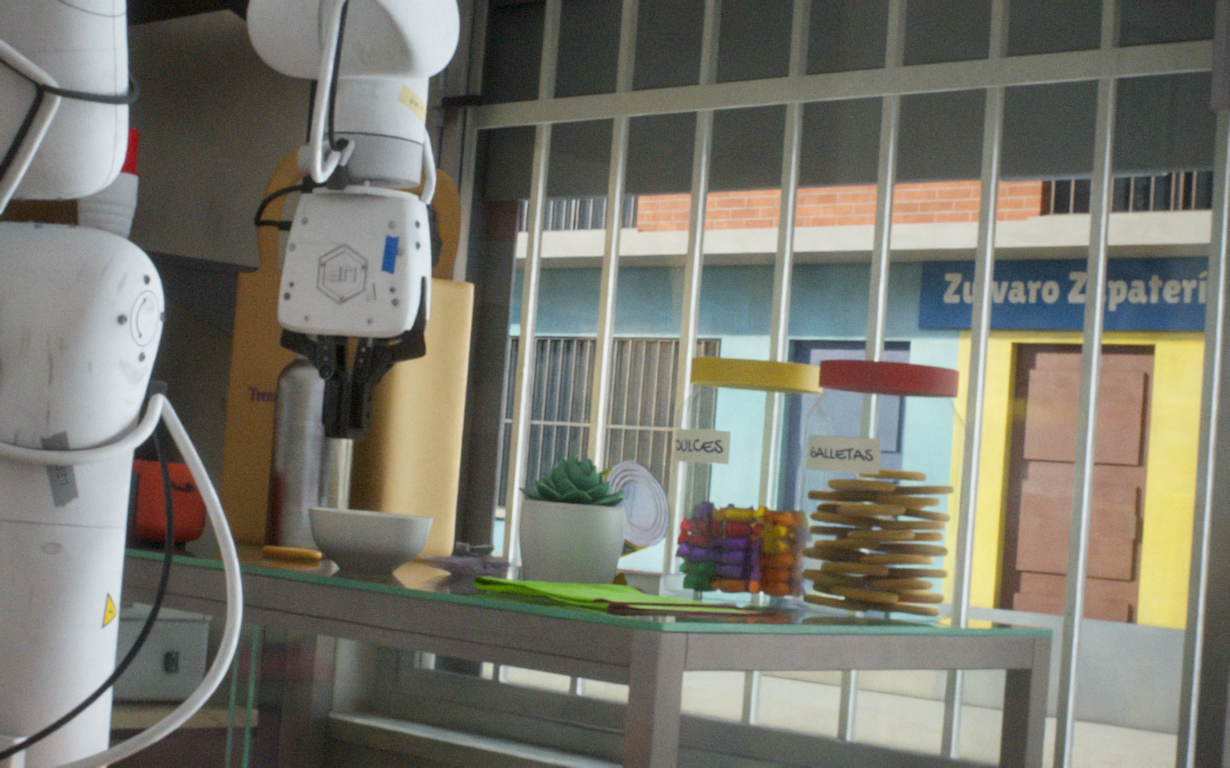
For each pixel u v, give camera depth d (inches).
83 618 46.79
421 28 58.46
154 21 106.17
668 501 77.32
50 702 46.30
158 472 76.83
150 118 108.13
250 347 85.99
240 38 103.46
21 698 46.08
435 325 82.89
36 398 46.27
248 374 85.90
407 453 81.83
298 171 84.71
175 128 106.52
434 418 82.88
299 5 59.74
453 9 60.03
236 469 85.82
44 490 46.33
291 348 63.66
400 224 62.15
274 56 60.44
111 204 93.22
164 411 48.76
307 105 99.32
